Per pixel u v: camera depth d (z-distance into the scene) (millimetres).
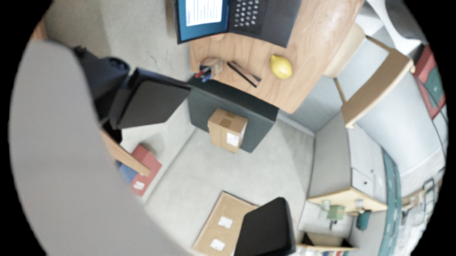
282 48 387
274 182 1088
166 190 919
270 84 533
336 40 259
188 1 217
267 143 1295
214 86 694
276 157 1225
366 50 506
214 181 1027
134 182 499
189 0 216
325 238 794
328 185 833
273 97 579
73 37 90
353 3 119
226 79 618
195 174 1033
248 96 690
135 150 531
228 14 333
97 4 88
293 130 1444
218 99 669
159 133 703
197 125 994
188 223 814
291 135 1400
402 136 617
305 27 286
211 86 690
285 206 60
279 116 1507
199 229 803
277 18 296
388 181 637
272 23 318
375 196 567
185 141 1146
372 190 573
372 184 604
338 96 979
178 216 829
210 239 757
